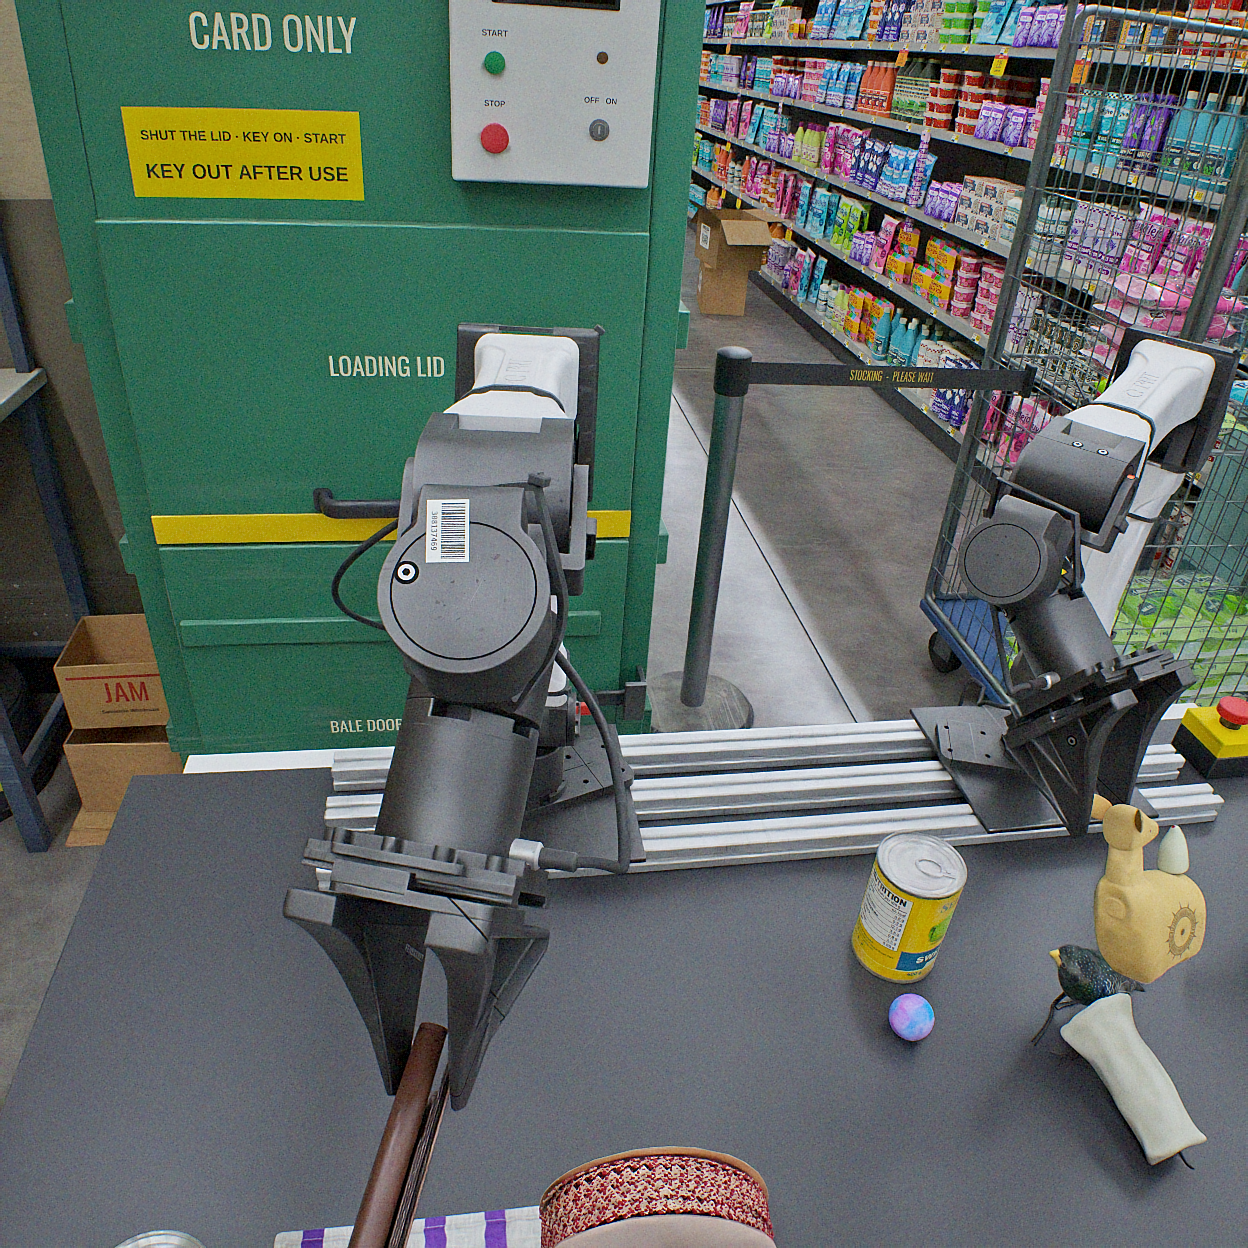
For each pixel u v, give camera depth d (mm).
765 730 1025
